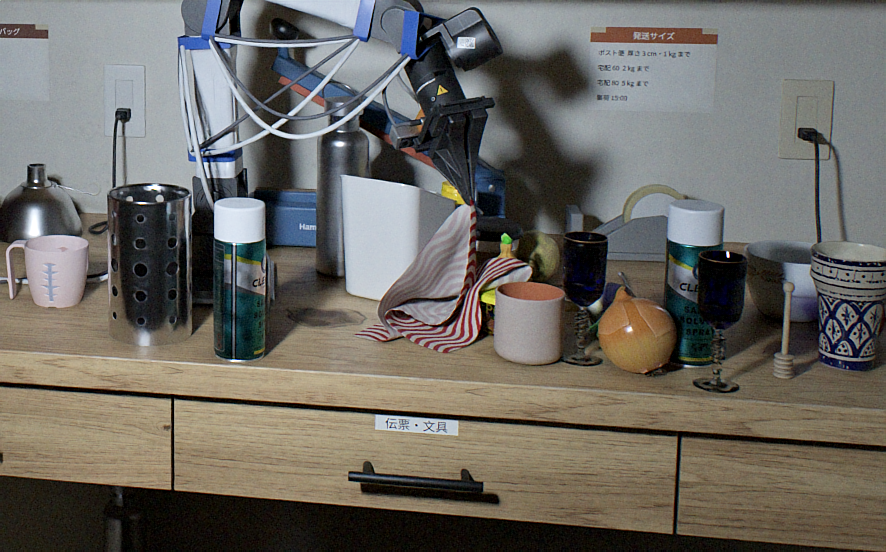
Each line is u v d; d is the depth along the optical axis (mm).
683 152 2302
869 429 1628
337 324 1929
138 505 2511
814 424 1640
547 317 1754
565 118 2334
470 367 1767
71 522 2629
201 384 1795
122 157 2508
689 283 1740
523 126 2351
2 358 1849
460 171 1892
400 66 1921
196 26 2013
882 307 1727
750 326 1902
